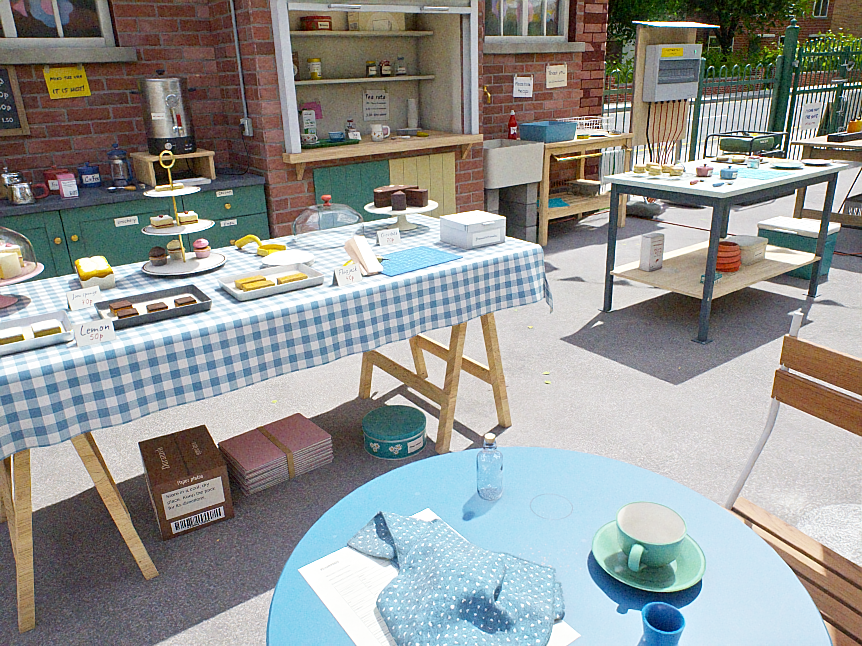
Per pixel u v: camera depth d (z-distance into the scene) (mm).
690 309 3775
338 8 3570
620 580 804
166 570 1916
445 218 2368
